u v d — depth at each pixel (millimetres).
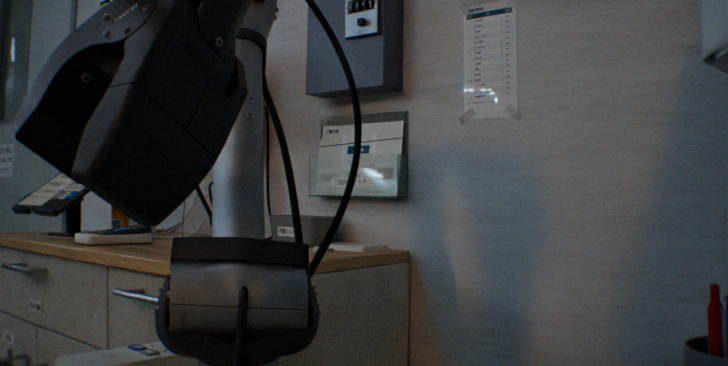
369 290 1136
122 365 589
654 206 975
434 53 1233
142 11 343
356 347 1106
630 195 999
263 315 471
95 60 358
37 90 356
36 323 1247
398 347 1212
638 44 995
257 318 471
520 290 1111
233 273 474
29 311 1269
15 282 1315
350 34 1260
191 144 356
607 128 1024
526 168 1111
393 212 1283
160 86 331
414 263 1249
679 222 950
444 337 1202
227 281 471
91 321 1104
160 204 349
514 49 1128
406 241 1262
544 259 1086
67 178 1461
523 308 1106
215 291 465
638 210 990
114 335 1054
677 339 945
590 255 1036
